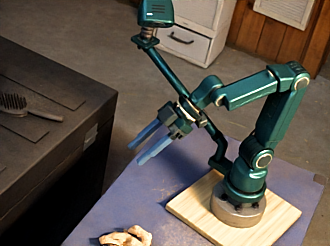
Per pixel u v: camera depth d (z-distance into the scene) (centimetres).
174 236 163.0
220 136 169.2
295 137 312.2
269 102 152.9
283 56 360.5
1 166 172.9
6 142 181.6
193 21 332.8
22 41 333.8
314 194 186.0
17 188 173.3
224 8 325.5
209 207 170.8
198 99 142.8
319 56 348.6
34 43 334.3
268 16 352.4
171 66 341.4
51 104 199.2
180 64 344.6
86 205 230.6
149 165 182.5
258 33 360.4
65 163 196.5
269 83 141.8
